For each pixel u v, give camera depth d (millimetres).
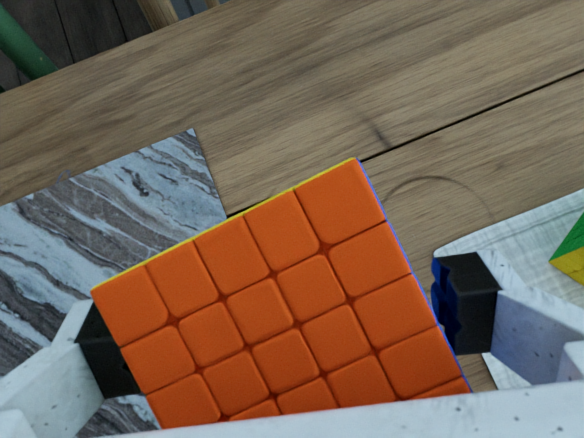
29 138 390
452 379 95
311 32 392
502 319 101
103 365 105
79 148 383
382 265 93
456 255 112
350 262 94
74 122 390
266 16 400
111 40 1320
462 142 353
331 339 96
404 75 373
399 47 380
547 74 362
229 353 98
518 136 350
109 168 373
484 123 356
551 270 321
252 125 374
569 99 354
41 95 400
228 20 402
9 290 354
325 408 97
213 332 98
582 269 298
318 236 94
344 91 374
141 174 369
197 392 99
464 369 311
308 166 360
